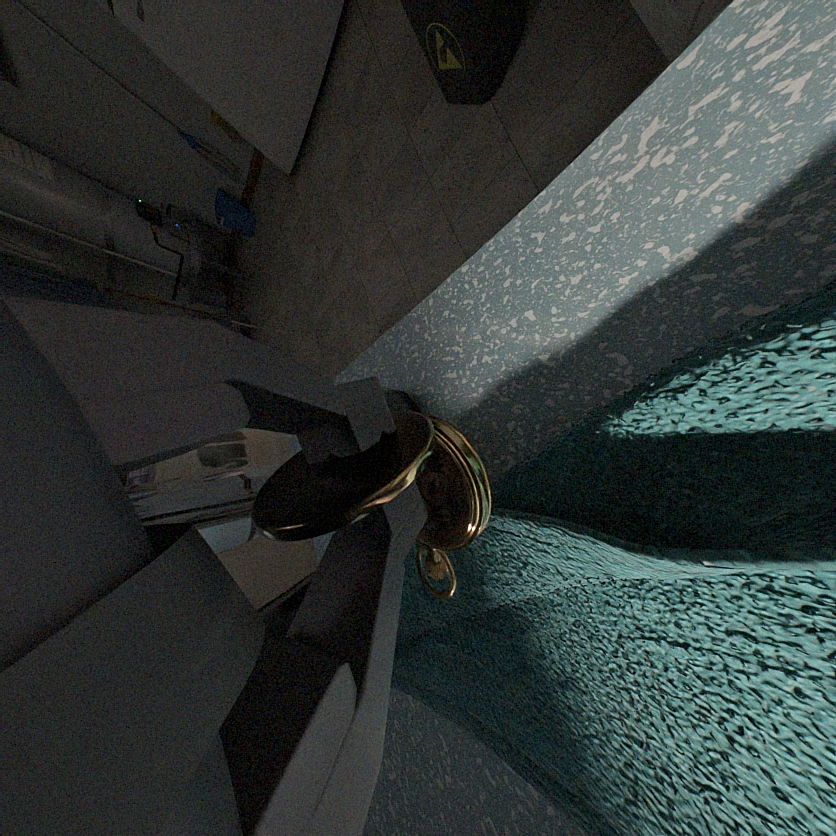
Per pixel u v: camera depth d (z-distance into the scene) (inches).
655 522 4.54
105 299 72.37
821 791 4.21
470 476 2.55
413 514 2.16
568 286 5.54
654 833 5.13
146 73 74.72
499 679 6.65
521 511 5.42
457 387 7.30
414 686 8.36
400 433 2.30
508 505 5.59
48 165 74.97
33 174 72.77
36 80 73.95
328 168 68.23
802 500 3.77
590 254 5.32
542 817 6.41
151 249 87.03
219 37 58.09
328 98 66.81
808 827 4.32
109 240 81.86
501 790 6.95
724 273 4.36
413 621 7.15
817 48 4.15
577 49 34.56
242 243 109.37
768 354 3.64
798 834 4.37
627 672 5.13
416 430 2.25
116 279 91.78
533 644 6.09
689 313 4.54
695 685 4.67
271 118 67.83
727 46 4.54
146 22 55.78
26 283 65.73
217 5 55.82
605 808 5.52
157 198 94.42
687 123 4.67
